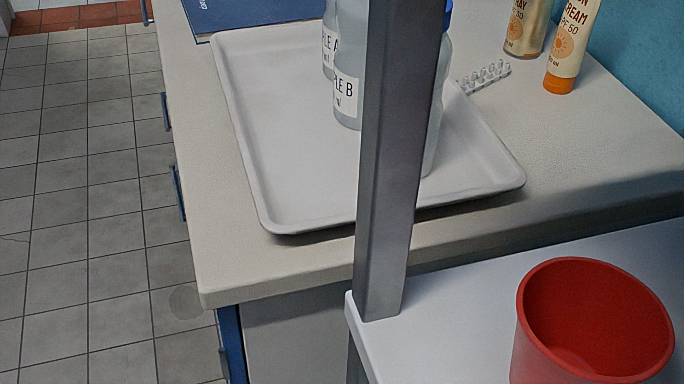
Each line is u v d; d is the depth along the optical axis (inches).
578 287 15.87
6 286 62.23
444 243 22.52
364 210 15.33
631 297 15.14
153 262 65.12
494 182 24.49
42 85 88.24
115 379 55.16
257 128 26.70
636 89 30.10
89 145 78.81
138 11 105.19
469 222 23.12
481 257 24.63
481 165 25.26
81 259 65.10
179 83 29.24
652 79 28.97
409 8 11.27
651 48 28.68
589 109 28.75
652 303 14.61
